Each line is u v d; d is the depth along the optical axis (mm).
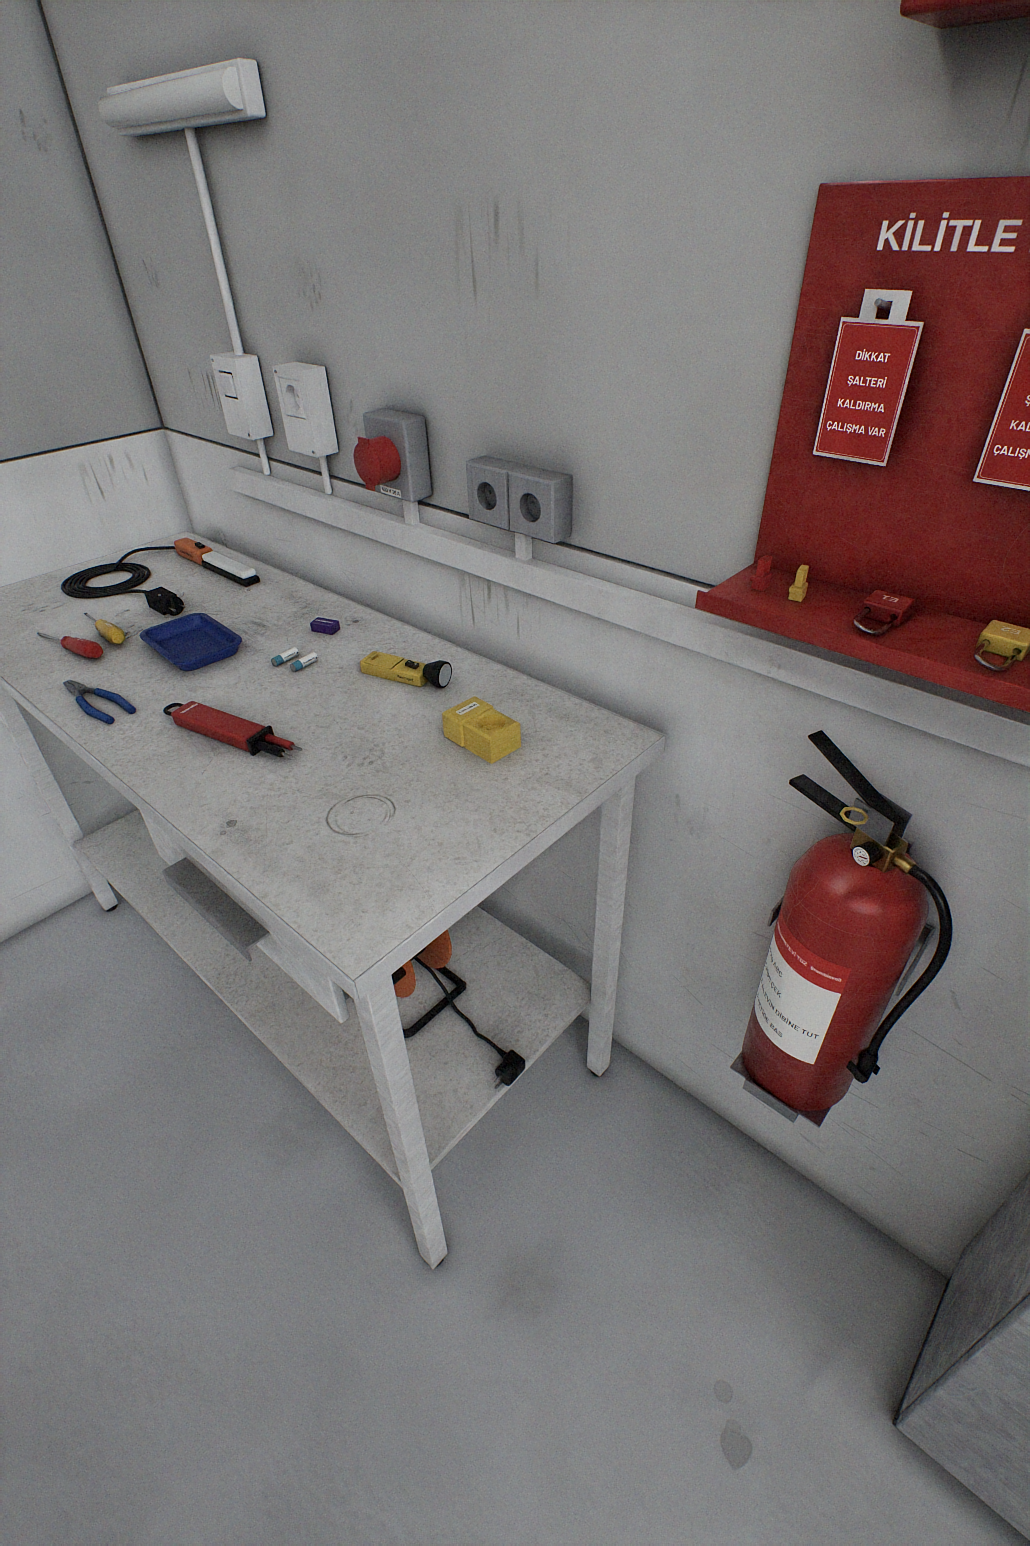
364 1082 1296
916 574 761
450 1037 1362
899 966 878
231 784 991
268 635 1333
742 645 918
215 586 1511
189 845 909
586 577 1056
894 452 723
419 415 1129
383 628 1344
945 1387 907
